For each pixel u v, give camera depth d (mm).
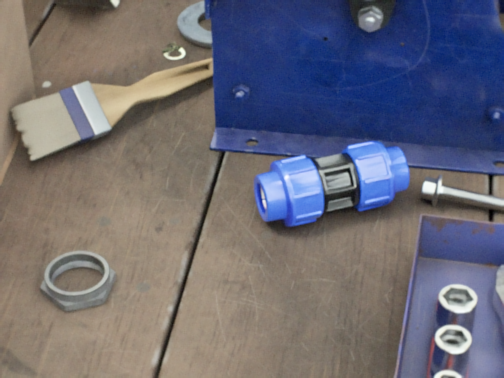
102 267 852
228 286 848
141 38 1133
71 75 1080
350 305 831
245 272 860
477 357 785
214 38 944
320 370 780
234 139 988
